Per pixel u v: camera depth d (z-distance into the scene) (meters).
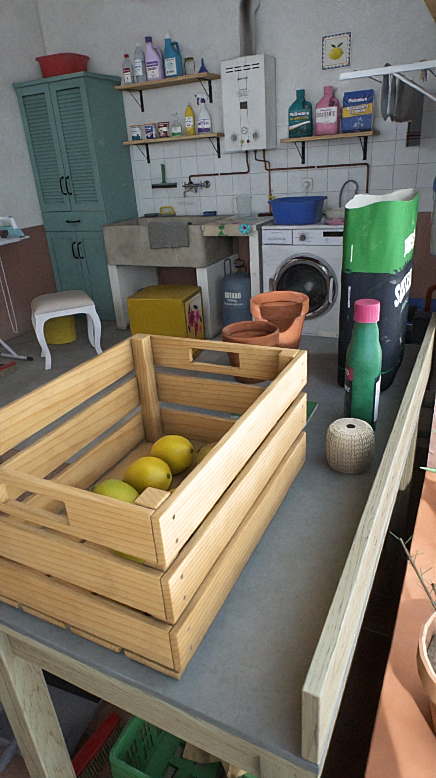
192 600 0.500
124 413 0.836
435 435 1.214
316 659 0.412
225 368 0.791
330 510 0.716
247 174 3.858
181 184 4.136
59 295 3.509
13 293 4.232
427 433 1.631
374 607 1.538
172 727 0.569
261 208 3.918
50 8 4.023
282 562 0.632
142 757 0.971
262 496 0.643
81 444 0.749
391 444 0.698
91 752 1.157
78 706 1.316
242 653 0.521
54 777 0.806
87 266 4.365
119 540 0.442
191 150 3.979
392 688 0.750
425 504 1.123
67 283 4.550
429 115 3.188
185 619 0.480
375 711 1.256
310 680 0.396
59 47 4.124
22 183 4.166
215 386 0.814
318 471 0.805
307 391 1.075
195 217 4.040
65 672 0.636
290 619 0.554
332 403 1.016
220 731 0.468
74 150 3.941
